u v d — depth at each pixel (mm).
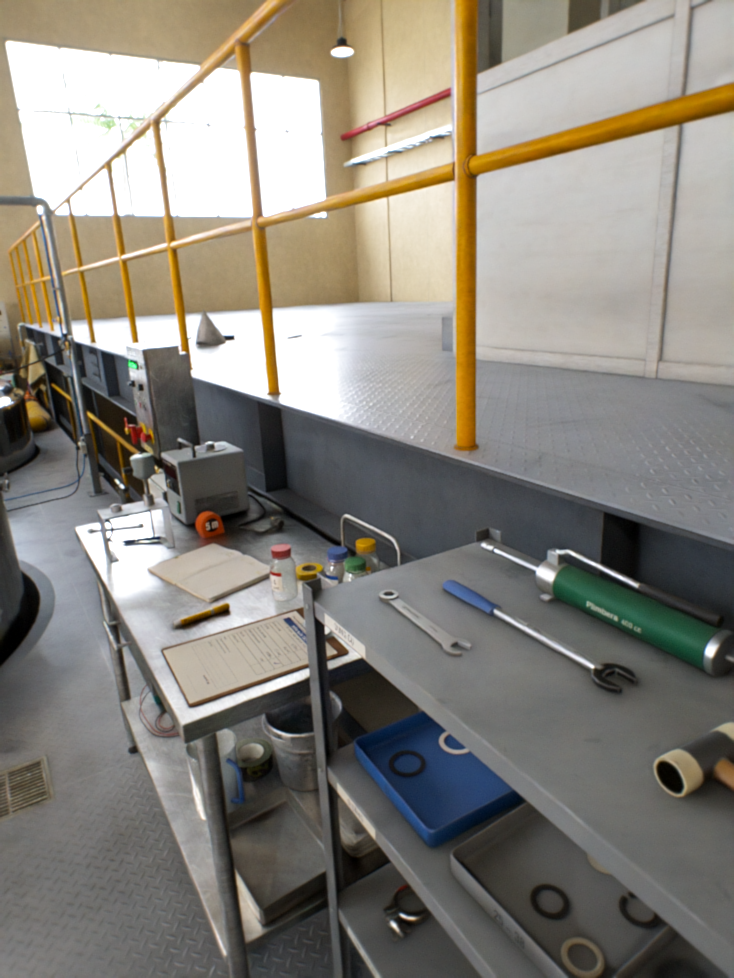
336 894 1210
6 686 2754
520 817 983
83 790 2153
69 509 5013
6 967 1598
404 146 11178
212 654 1316
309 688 1234
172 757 1961
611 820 591
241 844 1638
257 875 1550
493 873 907
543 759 669
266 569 1688
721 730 648
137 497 4990
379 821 1007
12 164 9892
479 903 862
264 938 1418
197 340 4462
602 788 628
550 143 1064
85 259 10698
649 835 574
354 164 12189
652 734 698
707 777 612
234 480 2094
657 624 831
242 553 1822
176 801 1791
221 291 11977
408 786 1070
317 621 1081
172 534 1875
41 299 10502
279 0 1701
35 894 1787
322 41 11886
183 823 1716
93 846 1932
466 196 1260
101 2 10008
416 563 1148
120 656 2204
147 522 2107
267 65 11483
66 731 2449
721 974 769
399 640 904
